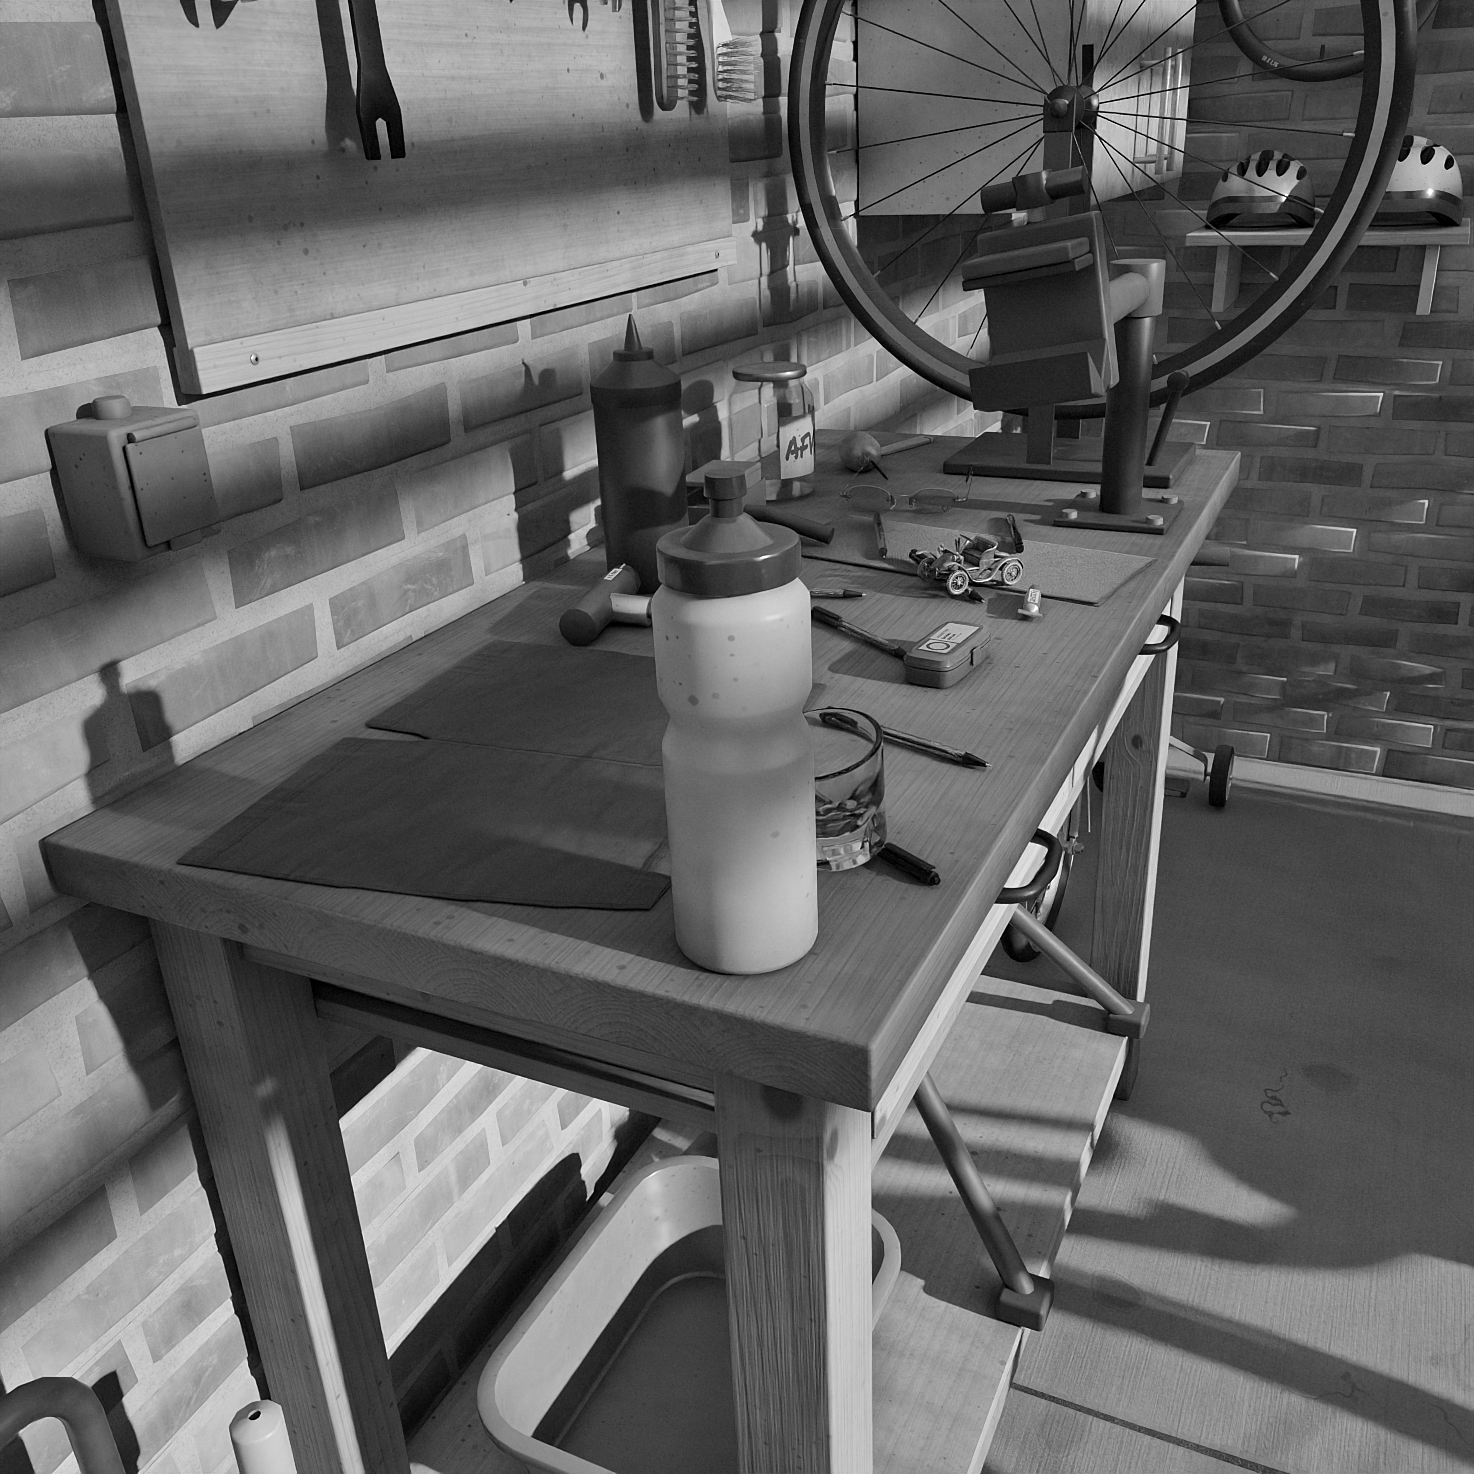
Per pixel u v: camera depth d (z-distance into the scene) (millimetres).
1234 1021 2096
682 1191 1446
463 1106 1327
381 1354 1124
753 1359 827
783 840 654
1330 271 1411
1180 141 2359
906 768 890
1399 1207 1733
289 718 1012
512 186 1160
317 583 1048
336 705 1031
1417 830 2609
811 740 658
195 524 853
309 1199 1014
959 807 837
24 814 847
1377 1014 2096
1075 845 2200
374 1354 1115
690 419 1552
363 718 1005
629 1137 1666
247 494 970
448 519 1180
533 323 1251
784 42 1628
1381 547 2657
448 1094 1309
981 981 1943
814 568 1291
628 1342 1389
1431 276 2272
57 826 869
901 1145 1642
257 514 984
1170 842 2608
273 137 919
